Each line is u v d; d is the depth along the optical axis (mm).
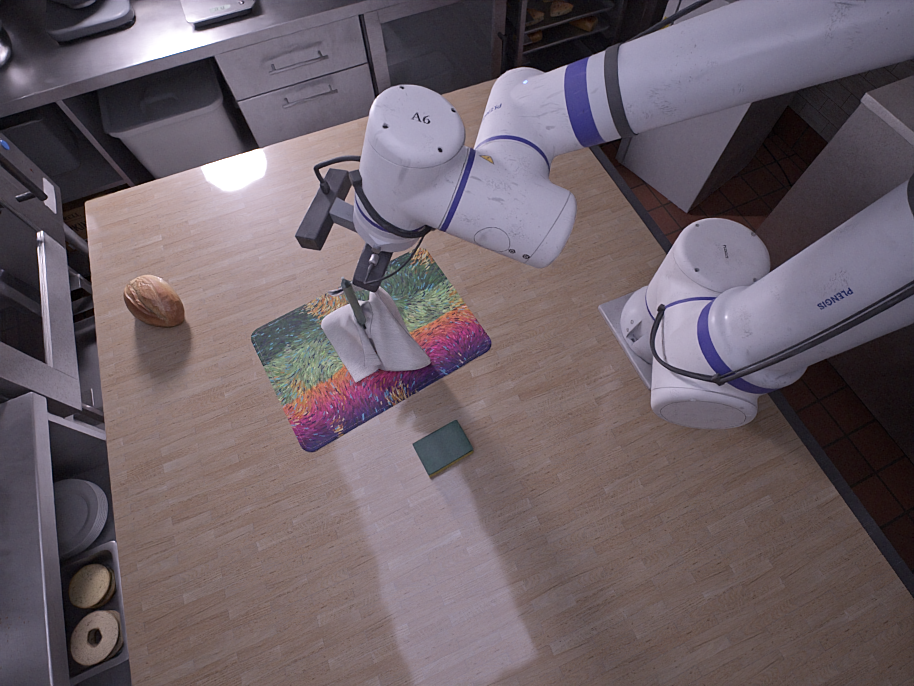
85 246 1620
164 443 982
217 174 1298
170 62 1442
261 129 1768
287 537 903
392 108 478
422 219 555
